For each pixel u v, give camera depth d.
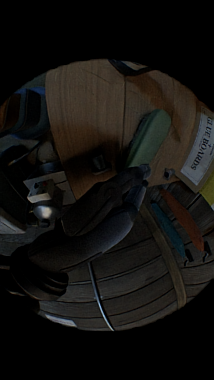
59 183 0.617
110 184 0.061
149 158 0.150
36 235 0.698
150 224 0.725
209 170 0.138
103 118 0.119
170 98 0.080
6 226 0.374
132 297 0.348
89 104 0.095
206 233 0.231
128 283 0.442
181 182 0.379
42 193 0.476
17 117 0.194
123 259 0.584
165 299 0.246
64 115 0.099
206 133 0.098
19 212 0.513
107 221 0.058
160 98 0.086
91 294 0.383
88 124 0.122
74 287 0.415
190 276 0.226
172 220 0.501
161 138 0.120
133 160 0.151
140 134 0.126
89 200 0.057
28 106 0.205
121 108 0.109
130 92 0.083
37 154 0.737
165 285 0.361
